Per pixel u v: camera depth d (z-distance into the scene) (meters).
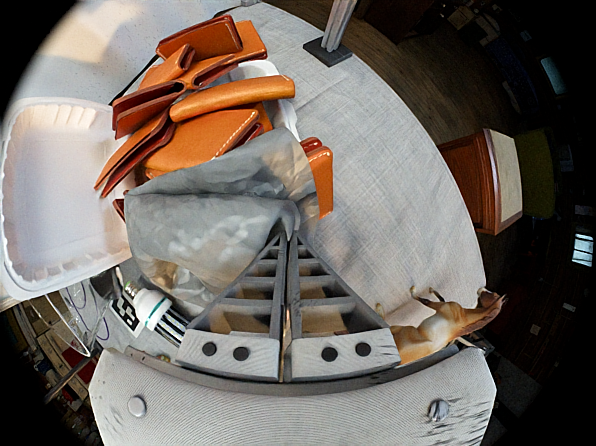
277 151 0.099
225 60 0.136
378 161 0.227
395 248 0.242
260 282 0.069
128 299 0.224
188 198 0.093
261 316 0.060
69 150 0.083
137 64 0.160
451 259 0.255
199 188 0.103
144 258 0.087
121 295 0.222
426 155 0.231
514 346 0.664
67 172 0.085
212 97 0.119
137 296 0.180
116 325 0.227
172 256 0.083
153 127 0.109
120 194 0.160
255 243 0.093
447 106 1.032
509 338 0.824
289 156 0.104
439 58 0.968
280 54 0.201
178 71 0.122
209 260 0.090
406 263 0.246
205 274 0.095
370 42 0.936
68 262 0.077
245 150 0.093
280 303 0.058
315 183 0.150
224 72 0.146
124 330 0.229
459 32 0.897
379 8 0.665
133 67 0.158
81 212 0.105
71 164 0.089
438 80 1.000
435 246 0.248
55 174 0.068
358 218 0.233
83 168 0.107
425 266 0.250
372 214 0.234
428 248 0.247
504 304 1.081
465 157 0.488
